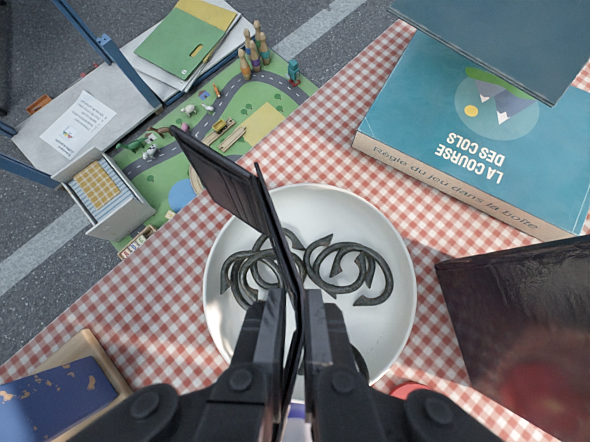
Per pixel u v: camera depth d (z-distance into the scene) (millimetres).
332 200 306
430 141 308
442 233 319
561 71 221
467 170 297
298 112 367
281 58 1299
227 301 288
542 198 287
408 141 308
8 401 193
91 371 266
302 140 355
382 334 274
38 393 212
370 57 388
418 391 56
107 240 1087
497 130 309
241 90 1257
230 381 56
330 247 298
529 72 222
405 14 241
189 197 1125
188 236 325
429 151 304
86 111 1201
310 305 87
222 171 132
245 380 56
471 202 319
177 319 301
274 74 1276
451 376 280
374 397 60
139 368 289
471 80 327
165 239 325
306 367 65
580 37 230
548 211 283
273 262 280
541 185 291
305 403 69
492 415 270
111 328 301
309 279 299
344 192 283
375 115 318
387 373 282
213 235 325
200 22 1273
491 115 314
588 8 237
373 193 334
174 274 314
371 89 373
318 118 363
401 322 263
